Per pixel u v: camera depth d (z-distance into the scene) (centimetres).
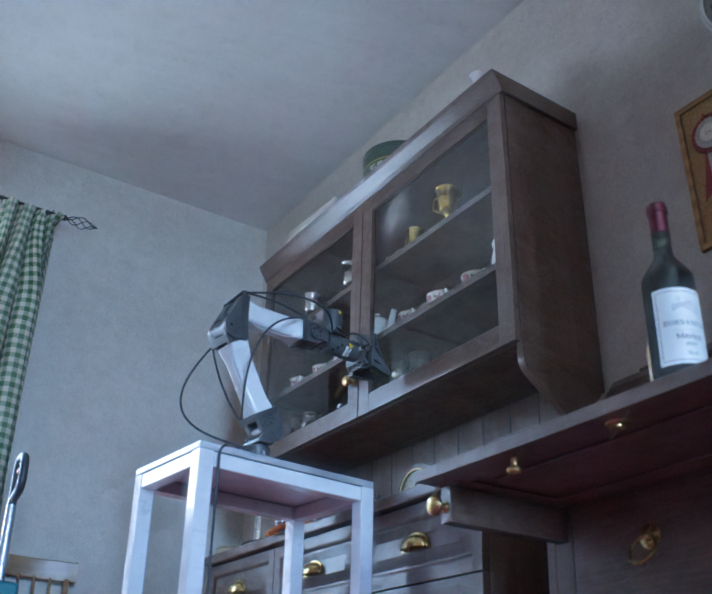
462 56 326.5
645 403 107.8
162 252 405.1
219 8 308.0
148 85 345.8
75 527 334.3
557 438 120.6
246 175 400.7
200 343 398.3
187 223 419.2
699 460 129.4
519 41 296.3
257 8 307.8
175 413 377.9
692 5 228.8
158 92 349.6
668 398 106.2
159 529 353.6
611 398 111.3
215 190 412.2
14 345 328.6
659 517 137.6
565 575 151.1
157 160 391.5
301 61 332.2
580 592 147.0
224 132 372.5
